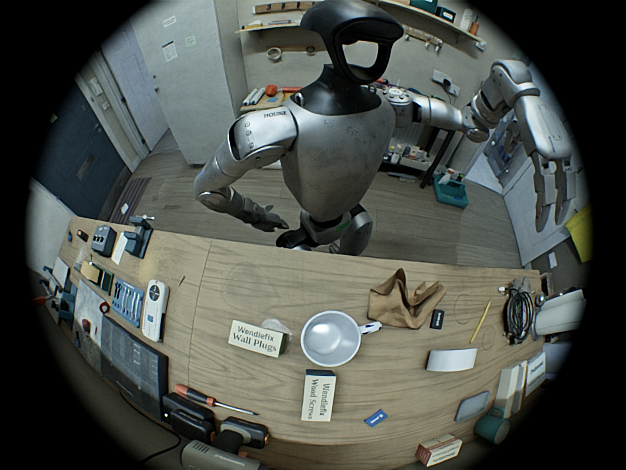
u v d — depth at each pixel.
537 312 0.325
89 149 0.896
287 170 0.386
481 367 0.306
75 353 0.227
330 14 0.110
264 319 0.398
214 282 0.428
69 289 0.337
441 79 0.830
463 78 0.741
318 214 0.452
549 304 0.282
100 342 0.293
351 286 0.429
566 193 0.069
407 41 0.671
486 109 0.170
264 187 1.604
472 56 0.525
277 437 0.270
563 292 0.241
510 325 0.307
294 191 0.422
